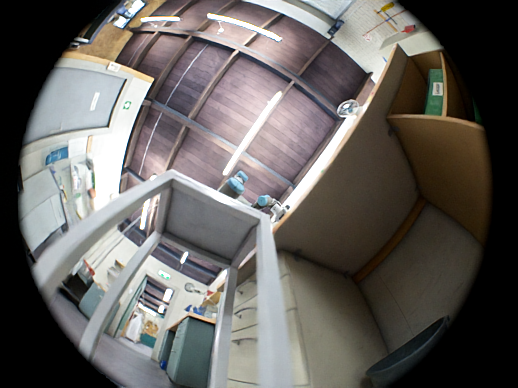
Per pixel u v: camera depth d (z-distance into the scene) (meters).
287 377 0.072
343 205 0.488
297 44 1.696
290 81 1.973
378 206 0.495
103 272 1.624
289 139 2.464
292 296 0.353
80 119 0.672
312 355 0.171
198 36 1.437
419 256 0.359
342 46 1.523
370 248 0.594
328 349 0.193
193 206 0.494
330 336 0.242
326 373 0.111
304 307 0.327
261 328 0.166
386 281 0.476
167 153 2.520
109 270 1.686
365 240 0.567
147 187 0.303
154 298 4.833
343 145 0.408
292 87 2.092
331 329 0.270
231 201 0.482
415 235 0.443
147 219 3.123
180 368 0.386
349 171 0.439
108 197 2.008
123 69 0.835
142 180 2.554
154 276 2.610
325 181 0.453
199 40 1.581
